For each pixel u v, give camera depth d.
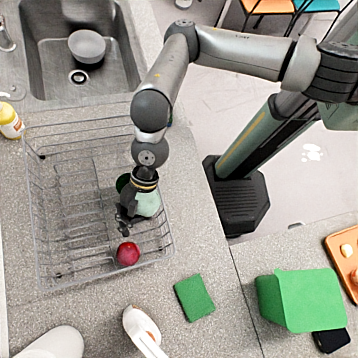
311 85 0.558
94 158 0.817
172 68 0.511
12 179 0.748
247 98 2.214
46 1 1.003
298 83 0.561
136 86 1.025
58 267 0.696
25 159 0.650
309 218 1.942
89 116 0.862
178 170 0.859
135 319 0.564
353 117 0.644
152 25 1.052
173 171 0.854
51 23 1.081
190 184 0.851
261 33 2.525
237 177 1.611
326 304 0.650
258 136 1.128
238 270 0.787
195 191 0.846
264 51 0.564
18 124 0.748
